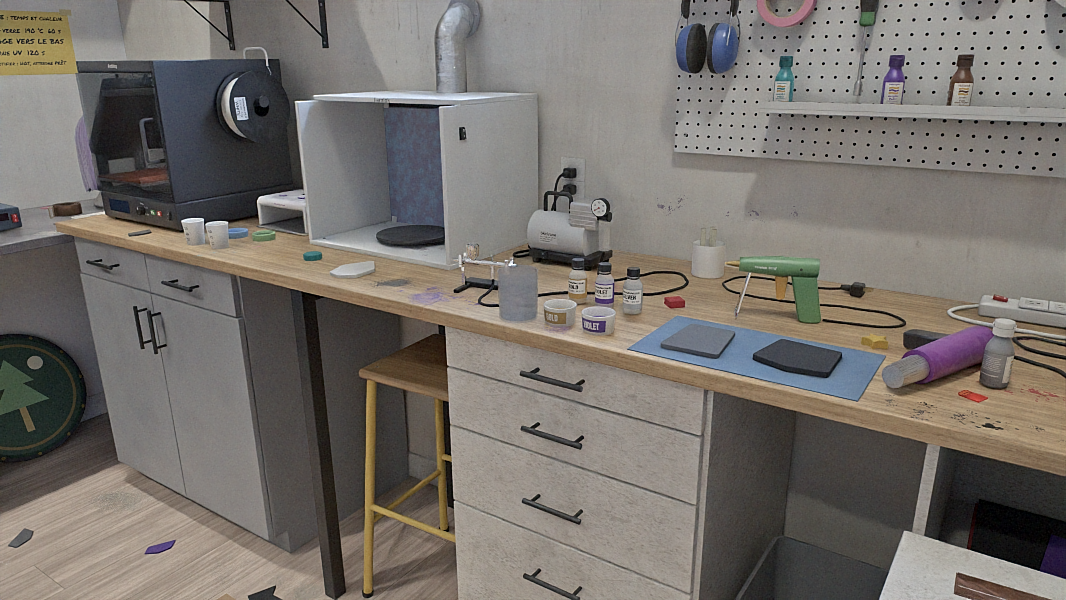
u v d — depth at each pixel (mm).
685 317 1388
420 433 2514
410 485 2527
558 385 1321
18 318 2755
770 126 1582
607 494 1372
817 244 1613
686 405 1228
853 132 1494
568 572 1481
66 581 2079
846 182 1547
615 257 1811
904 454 1627
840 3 1447
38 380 2756
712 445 1256
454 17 1899
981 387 1091
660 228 1814
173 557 2175
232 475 2129
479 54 1977
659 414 1262
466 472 1572
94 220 2291
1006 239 1414
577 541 1445
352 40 2219
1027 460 934
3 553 2200
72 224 2239
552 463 1428
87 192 2878
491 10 1921
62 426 2787
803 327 1337
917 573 933
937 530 1394
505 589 1600
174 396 2199
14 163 2660
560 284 1602
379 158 2110
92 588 2051
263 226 2152
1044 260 1388
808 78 1515
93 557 2178
